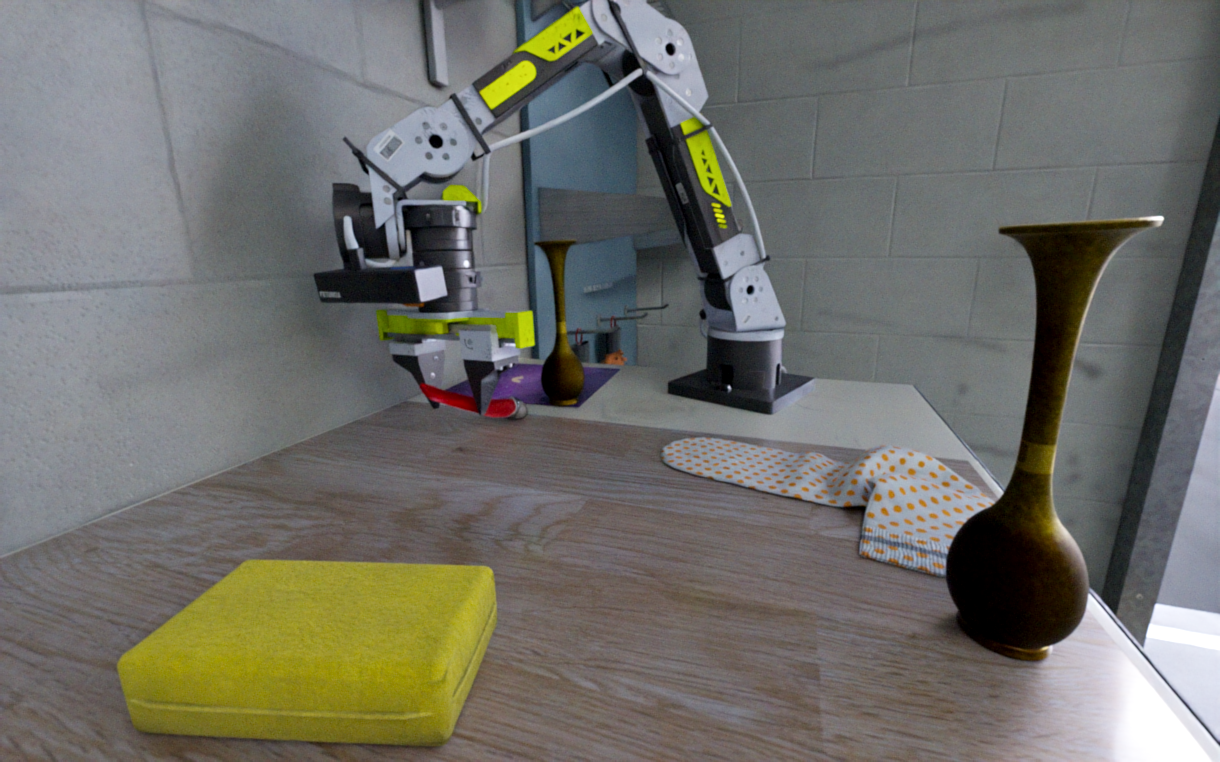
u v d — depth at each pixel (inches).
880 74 48.88
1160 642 53.81
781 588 10.78
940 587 10.78
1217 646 53.17
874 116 49.79
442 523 13.44
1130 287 46.40
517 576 11.23
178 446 15.99
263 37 17.63
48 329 13.01
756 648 9.17
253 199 17.69
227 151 16.78
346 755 7.26
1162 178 44.06
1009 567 8.49
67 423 13.47
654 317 61.51
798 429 20.49
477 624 8.36
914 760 7.14
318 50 19.63
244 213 17.43
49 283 12.98
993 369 51.32
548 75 18.10
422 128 16.90
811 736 7.50
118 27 13.93
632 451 18.16
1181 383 44.55
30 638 9.51
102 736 7.57
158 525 13.43
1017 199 47.61
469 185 29.15
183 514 13.98
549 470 16.64
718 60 53.09
